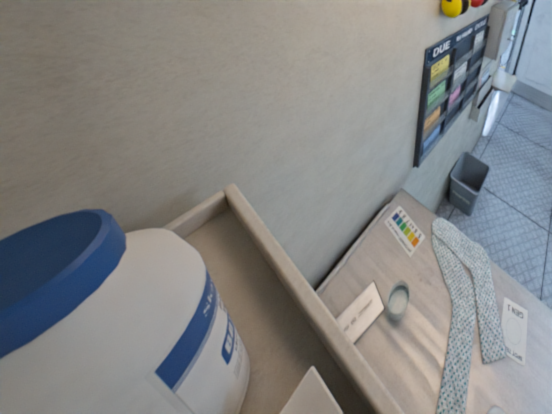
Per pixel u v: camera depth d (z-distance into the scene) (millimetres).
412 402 506
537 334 626
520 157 2167
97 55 224
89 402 100
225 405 171
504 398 529
